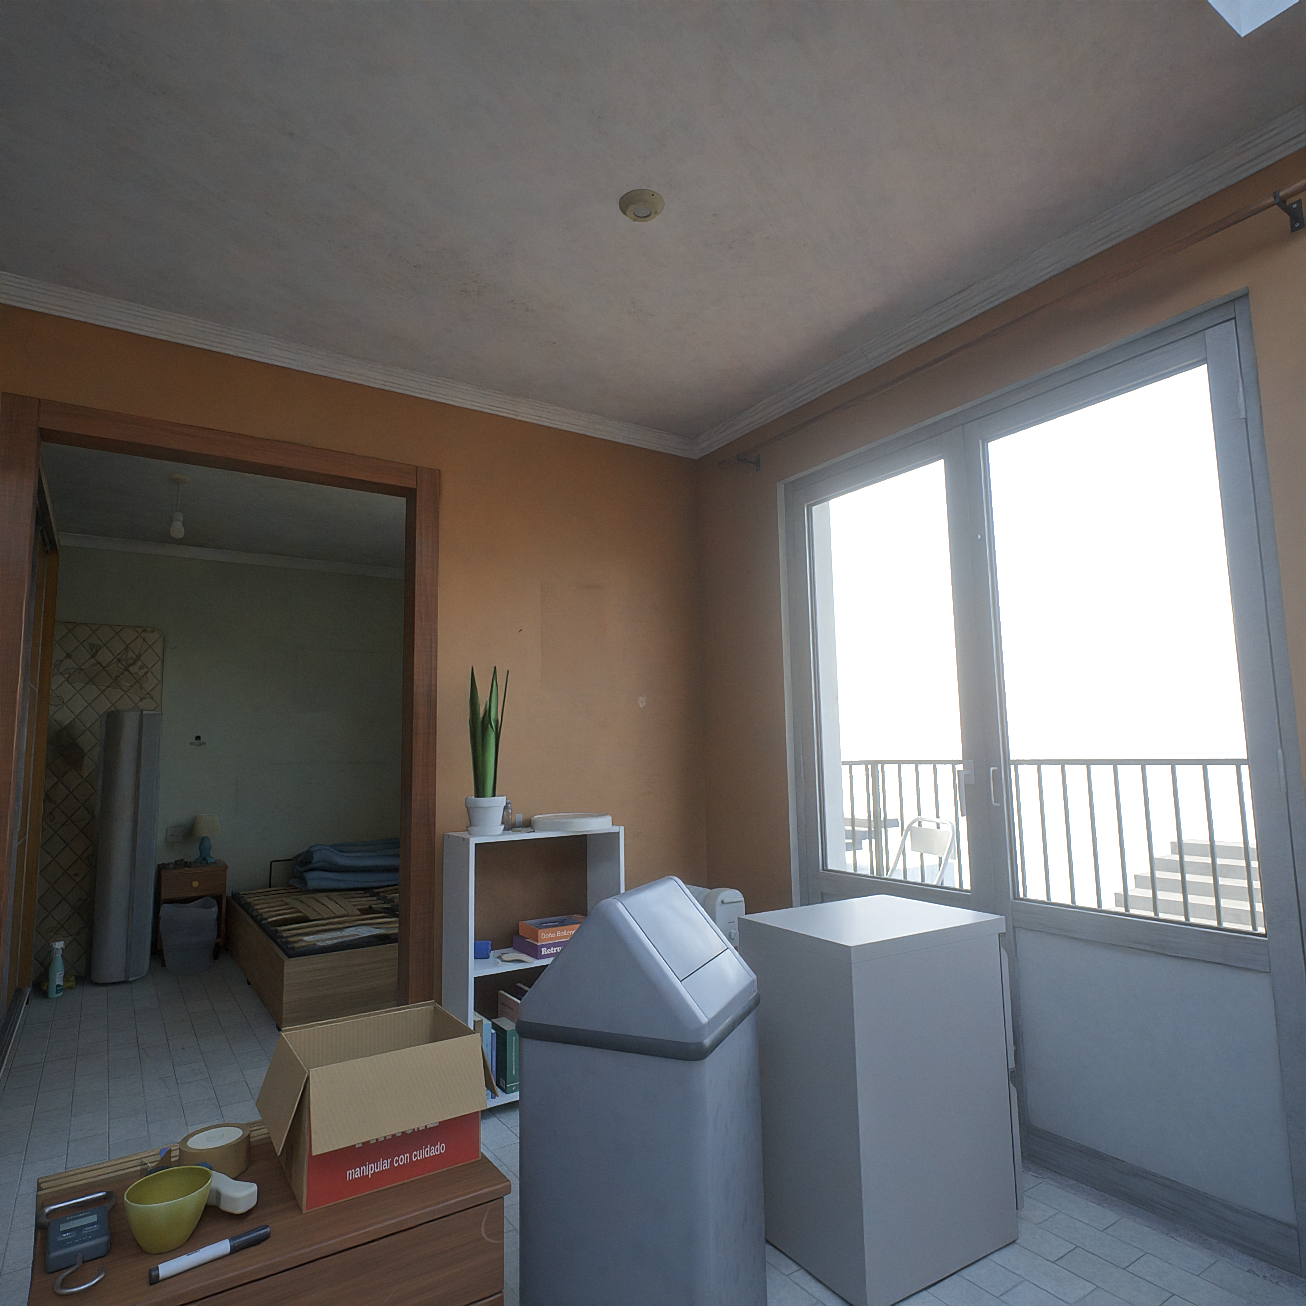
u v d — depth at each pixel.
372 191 1.916
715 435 3.375
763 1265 1.599
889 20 1.492
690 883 3.287
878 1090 1.681
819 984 1.757
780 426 3.099
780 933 1.870
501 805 2.652
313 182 1.883
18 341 2.251
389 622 5.729
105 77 1.583
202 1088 2.807
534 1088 1.491
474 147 1.784
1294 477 1.732
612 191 1.932
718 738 3.319
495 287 2.319
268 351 2.587
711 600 3.404
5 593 2.166
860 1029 1.674
